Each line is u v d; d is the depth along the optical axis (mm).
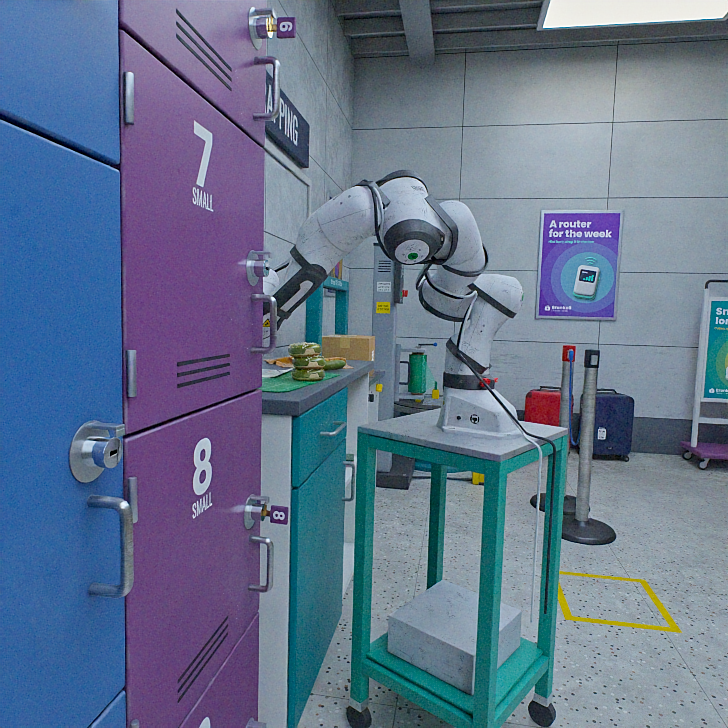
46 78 457
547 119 4505
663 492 3536
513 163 4577
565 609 2077
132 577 535
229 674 901
